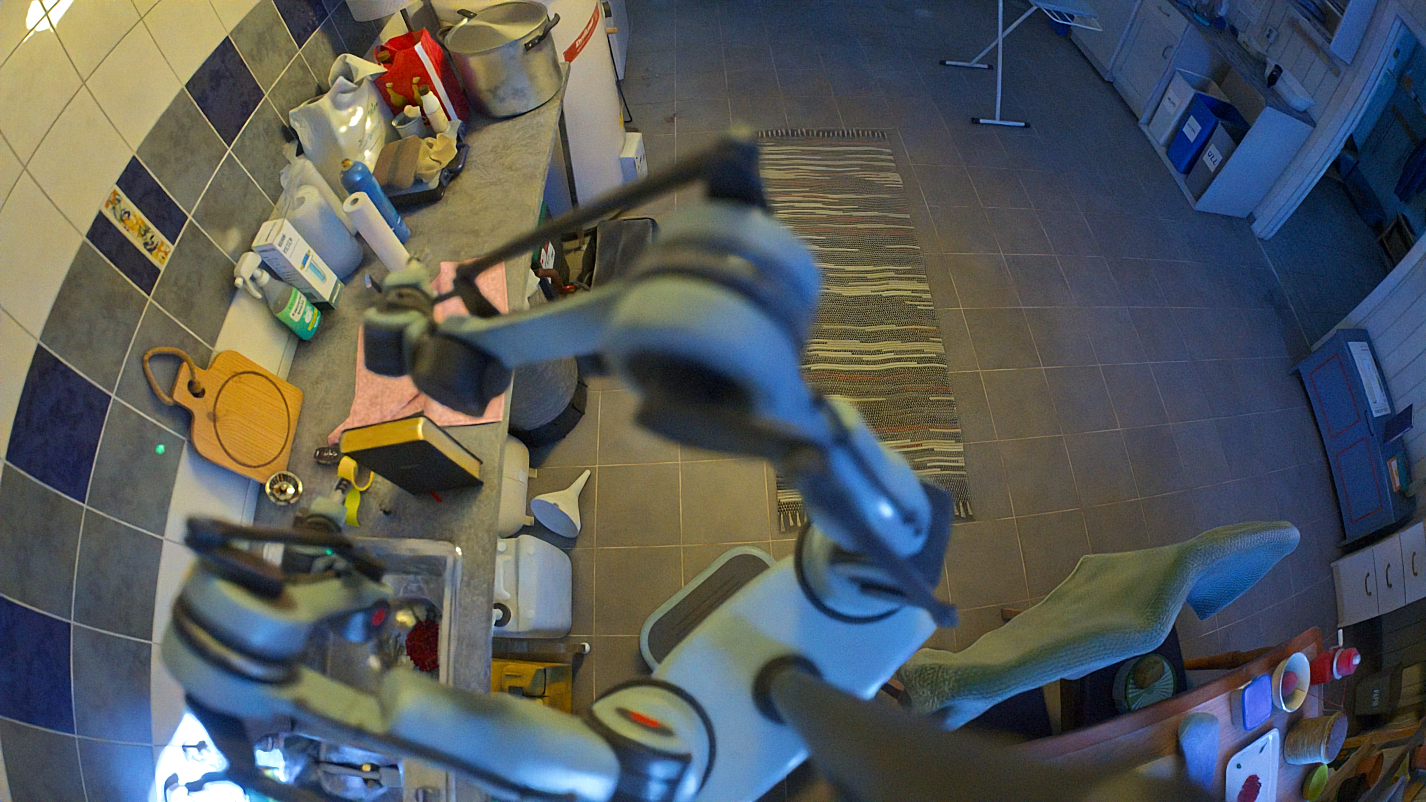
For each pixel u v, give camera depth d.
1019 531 1.782
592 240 2.140
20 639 0.308
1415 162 1.627
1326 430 1.691
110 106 0.517
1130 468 1.846
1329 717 0.637
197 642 0.237
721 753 0.588
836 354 2.116
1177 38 2.167
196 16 0.668
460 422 1.040
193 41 0.686
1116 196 2.484
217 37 0.753
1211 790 0.051
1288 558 1.587
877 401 2.022
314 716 0.276
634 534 1.857
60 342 0.491
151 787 0.486
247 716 0.252
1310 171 1.791
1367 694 1.077
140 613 0.613
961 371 2.068
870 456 0.381
